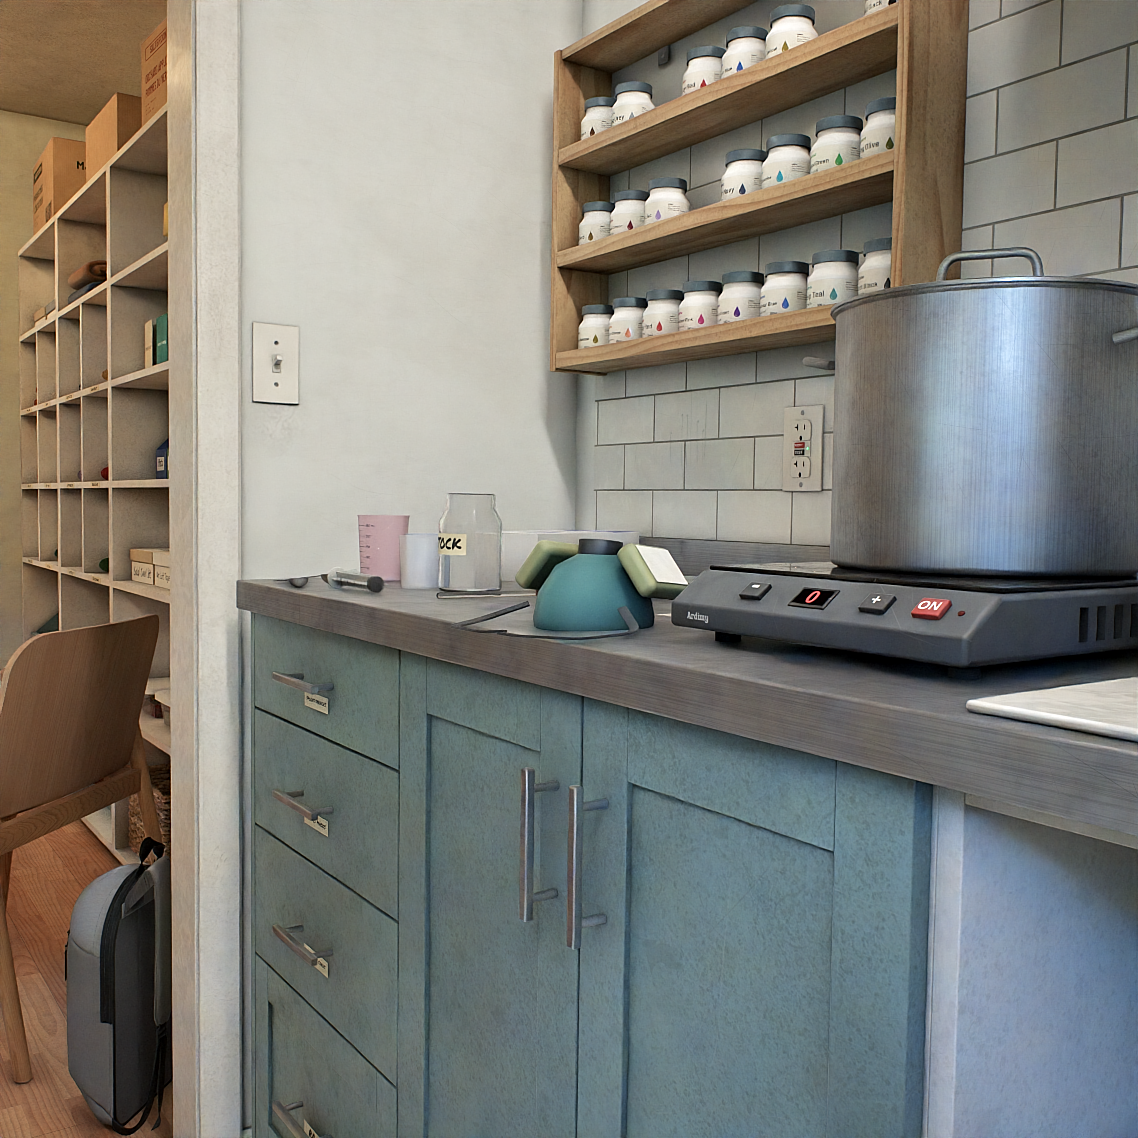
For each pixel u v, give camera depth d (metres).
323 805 1.391
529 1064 1.025
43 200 3.837
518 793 1.031
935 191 1.284
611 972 0.910
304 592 1.381
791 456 1.540
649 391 1.794
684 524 1.731
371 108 1.724
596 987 0.927
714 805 0.805
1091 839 0.737
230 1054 1.661
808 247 1.513
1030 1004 0.707
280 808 1.512
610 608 1.011
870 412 0.890
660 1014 0.869
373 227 1.736
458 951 1.130
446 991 1.152
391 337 1.763
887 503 0.877
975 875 0.668
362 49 1.710
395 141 1.749
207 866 1.632
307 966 1.444
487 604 1.254
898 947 0.674
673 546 1.730
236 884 1.653
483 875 1.086
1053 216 1.222
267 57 1.629
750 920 0.786
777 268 1.451
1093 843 0.738
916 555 0.860
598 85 1.842
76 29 3.389
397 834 1.224
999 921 0.684
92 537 3.316
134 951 1.865
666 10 1.614
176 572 1.678
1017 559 0.830
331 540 1.725
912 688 0.712
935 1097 0.678
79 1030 1.823
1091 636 0.792
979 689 0.712
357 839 1.310
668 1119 0.864
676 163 1.729
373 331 1.745
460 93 1.808
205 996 1.641
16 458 4.198
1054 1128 0.730
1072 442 0.826
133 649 2.321
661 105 1.594
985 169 1.290
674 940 0.854
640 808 0.884
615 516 1.874
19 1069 1.975
